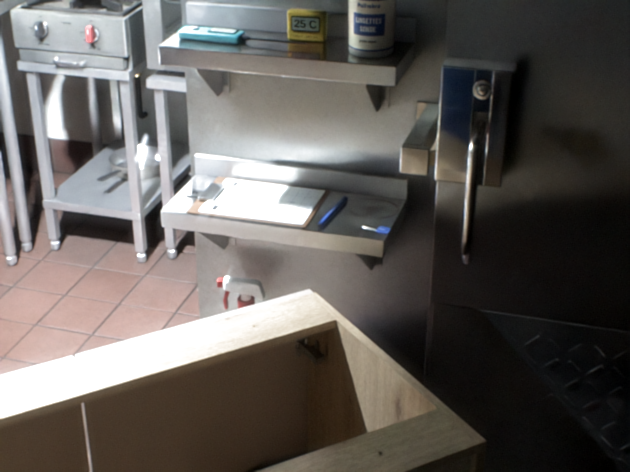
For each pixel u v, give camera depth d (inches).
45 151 146.26
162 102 139.27
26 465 72.27
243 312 74.93
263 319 74.08
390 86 77.60
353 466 60.37
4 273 148.60
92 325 136.41
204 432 78.33
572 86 69.95
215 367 76.08
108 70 135.74
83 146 173.90
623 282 75.47
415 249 83.41
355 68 71.53
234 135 83.60
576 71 69.40
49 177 148.35
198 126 84.23
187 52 74.89
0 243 156.39
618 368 78.79
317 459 60.96
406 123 78.59
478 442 62.00
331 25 76.20
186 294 142.68
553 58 69.47
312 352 77.26
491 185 72.98
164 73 139.07
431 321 82.02
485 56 70.81
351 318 88.41
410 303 85.92
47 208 150.65
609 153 71.32
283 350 78.33
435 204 77.19
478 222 76.77
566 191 73.55
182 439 77.65
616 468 83.06
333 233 76.46
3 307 140.69
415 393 66.78
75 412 72.19
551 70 69.88
